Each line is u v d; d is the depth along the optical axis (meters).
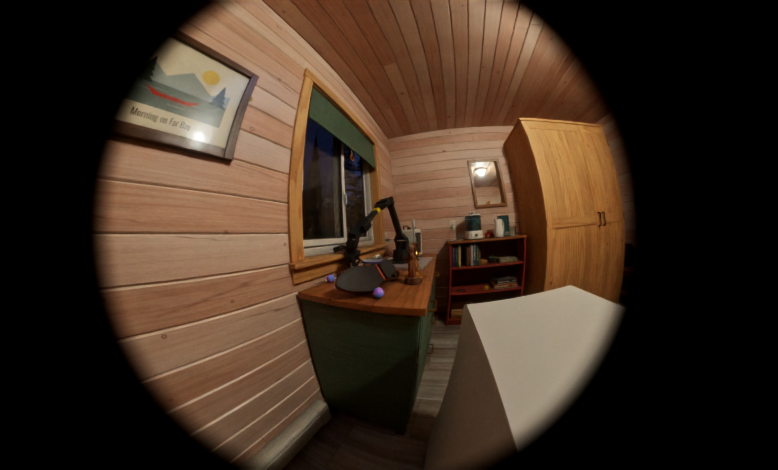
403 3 0.365
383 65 0.925
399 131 1.986
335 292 0.607
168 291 0.199
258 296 0.463
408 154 2.065
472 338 0.247
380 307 0.464
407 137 2.067
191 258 0.277
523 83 0.710
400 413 0.414
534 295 0.266
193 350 0.208
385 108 1.517
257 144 0.483
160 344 0.134
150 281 0.159
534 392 0.060
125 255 0.110
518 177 1.332
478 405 0.114
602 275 0.493
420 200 2.008
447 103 1.333
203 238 0.317
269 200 0.551
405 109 1.522
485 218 1.659
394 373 0.444
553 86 0.547
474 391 0.149
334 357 0.550
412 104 1.443
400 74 1.019
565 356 0.072
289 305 0.580
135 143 0.112
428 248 1.953
